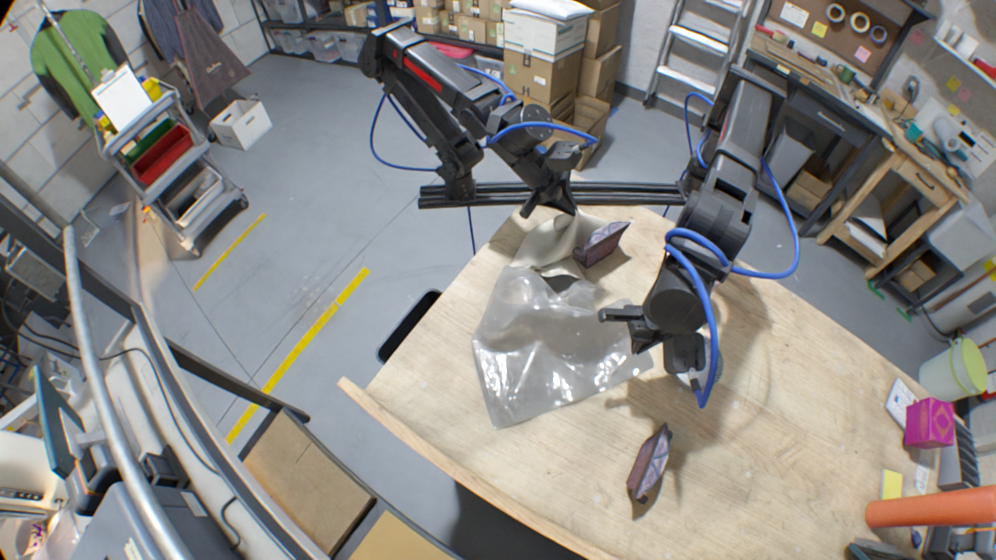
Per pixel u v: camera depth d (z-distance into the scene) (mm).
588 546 393
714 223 325
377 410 484
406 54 517
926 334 1455
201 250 1734
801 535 432
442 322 655
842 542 407
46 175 1548
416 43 517
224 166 2141
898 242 1389
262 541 360
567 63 1720
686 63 1993
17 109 1057
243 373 1372
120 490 238
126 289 1584
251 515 347
